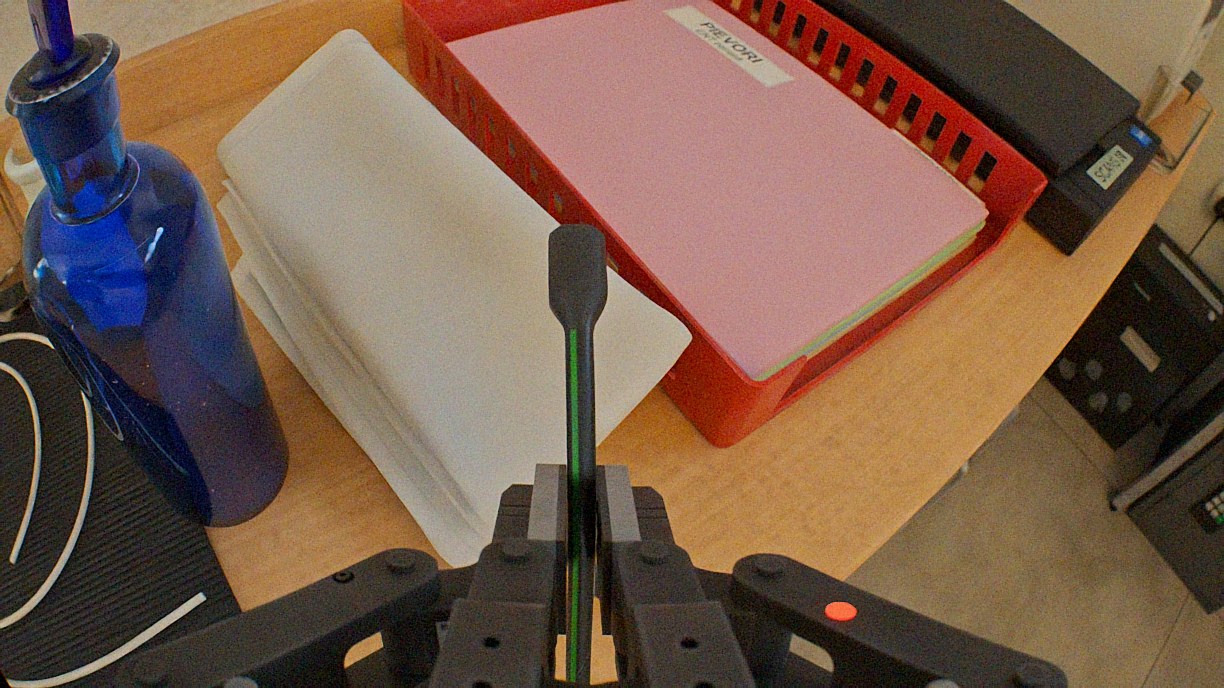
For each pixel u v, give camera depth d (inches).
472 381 10.07
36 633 6.58
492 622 3.06
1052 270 17.34
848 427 12.99
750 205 14.98
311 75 11.76
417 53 17.13
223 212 12.28
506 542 4.14
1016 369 14.64
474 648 2.82
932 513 49.96
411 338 10.18
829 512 11.69
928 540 48.26
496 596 3.59
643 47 18.88
